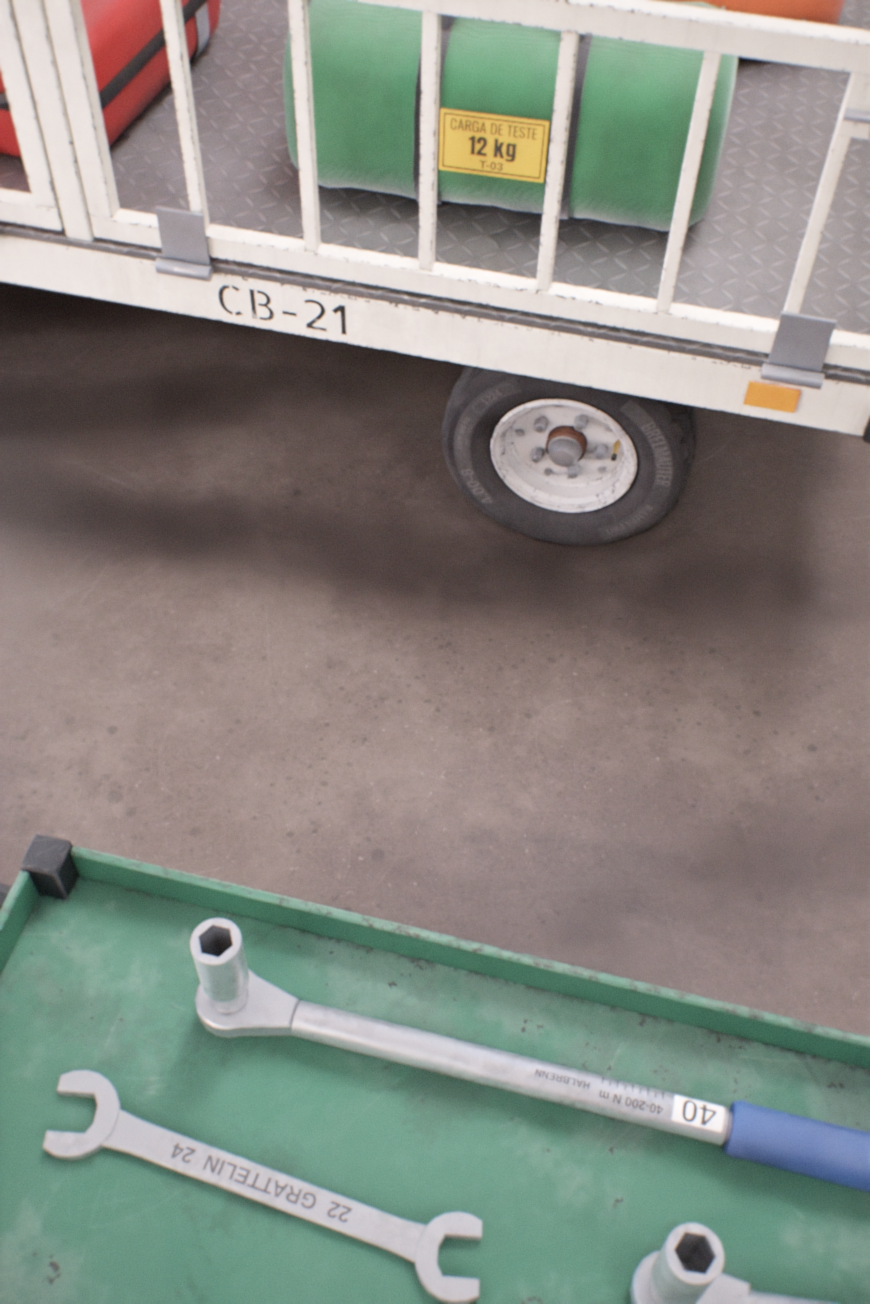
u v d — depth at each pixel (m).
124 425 2.399
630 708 2.019
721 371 1.752
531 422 2.087
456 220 1.902
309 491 2.301
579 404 1.979
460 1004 0.859
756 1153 0.778
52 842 0.887
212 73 2.147
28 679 2.031
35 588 2.148
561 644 2.096
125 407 2.430
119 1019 0.848
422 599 2.150
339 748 1.962
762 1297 0.733
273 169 1.975
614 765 1.952
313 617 2.121
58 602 2.130
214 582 2.164
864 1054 0.822
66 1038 0.840
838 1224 0.778
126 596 2.141
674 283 1.672
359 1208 0.771
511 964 0.848
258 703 2.011
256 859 1.841
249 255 1.799
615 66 1.723
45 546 2.207
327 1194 0.776
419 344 1.846
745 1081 0.831
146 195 1.926
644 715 2.011
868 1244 0.771
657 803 1.912
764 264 1.850
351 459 2.354
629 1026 0.852
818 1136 0.777
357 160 1.841
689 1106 0.791
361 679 2.044
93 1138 0.792
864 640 2.113
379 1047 0.814
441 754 1.959
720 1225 0.776
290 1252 0.762
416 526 2.253
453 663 2.067
